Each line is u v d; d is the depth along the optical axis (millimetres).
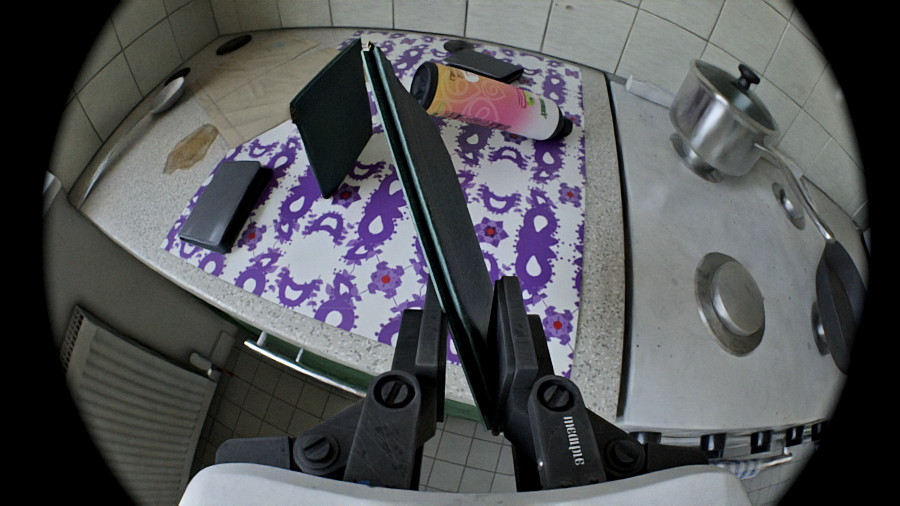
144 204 311
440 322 83
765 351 262
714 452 242
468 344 90
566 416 62
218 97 437
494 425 95
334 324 257
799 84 335
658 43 446
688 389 244
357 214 318
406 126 89
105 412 362
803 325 278
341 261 289
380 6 534
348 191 333
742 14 312
